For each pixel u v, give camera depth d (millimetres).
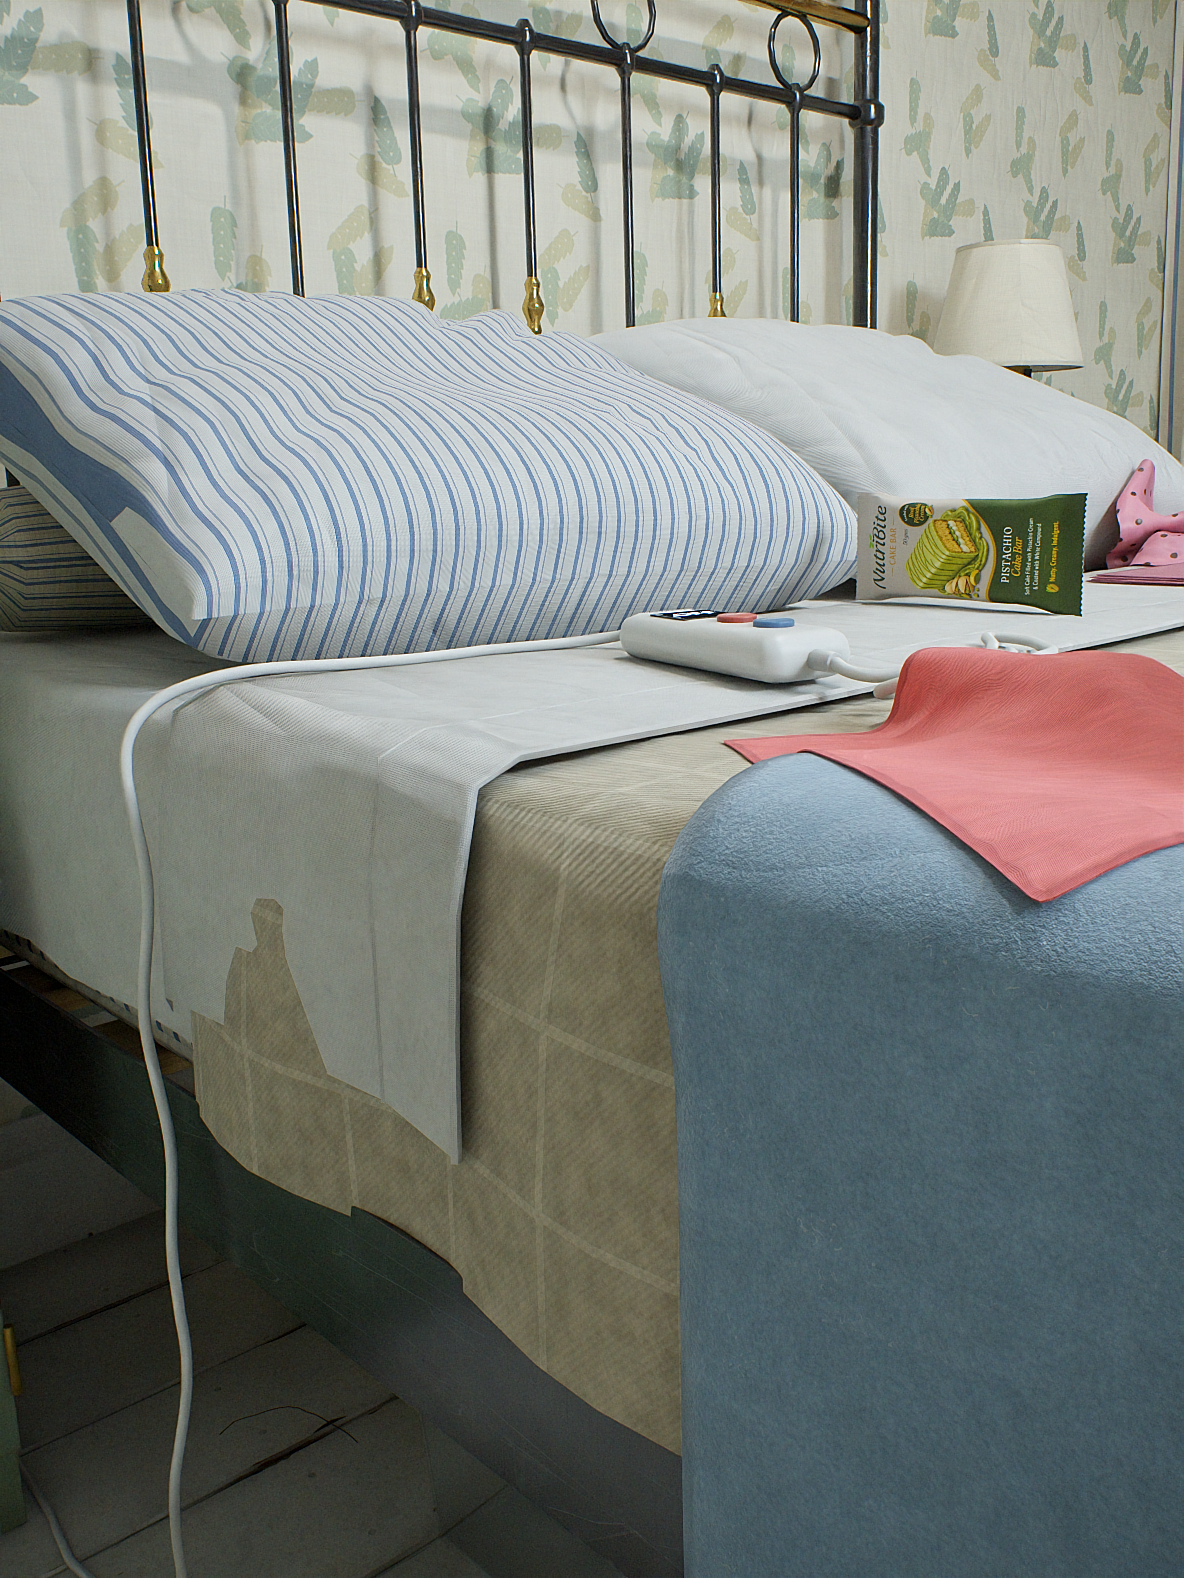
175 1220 745
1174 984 312
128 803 691
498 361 1080
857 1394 399
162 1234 1350
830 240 1870
